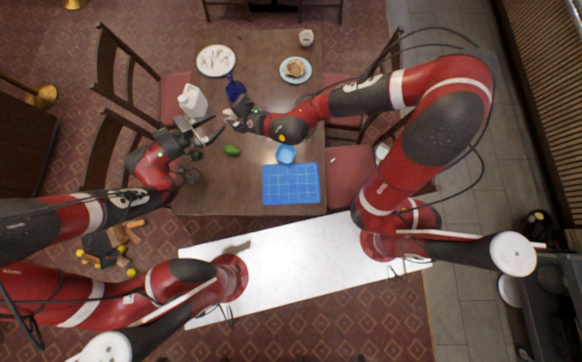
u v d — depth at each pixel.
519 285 1.470
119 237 1.584
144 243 1.647
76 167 1.790
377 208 0.529
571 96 1.625
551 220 1.694
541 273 1.467
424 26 2.257
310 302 1.566
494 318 1.564
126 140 1.860
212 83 1.190
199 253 0.937
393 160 0.409
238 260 0.919
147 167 0.652
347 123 1.458
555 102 1.735
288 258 0.939
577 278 1.171
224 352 1.476
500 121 1.984
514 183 1.832
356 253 0.950
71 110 1.923
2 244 0.283
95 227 0.418
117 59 2.073
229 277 0.759
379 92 0.484
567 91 1.660
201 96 1.074
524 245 0.379
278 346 1.492
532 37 1.894
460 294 1.601
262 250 0.945
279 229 0.970
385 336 1.520
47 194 1.728
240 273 0.894
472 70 0.329
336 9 2.293
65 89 1.977
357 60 2.128
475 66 0.336
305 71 1.213
